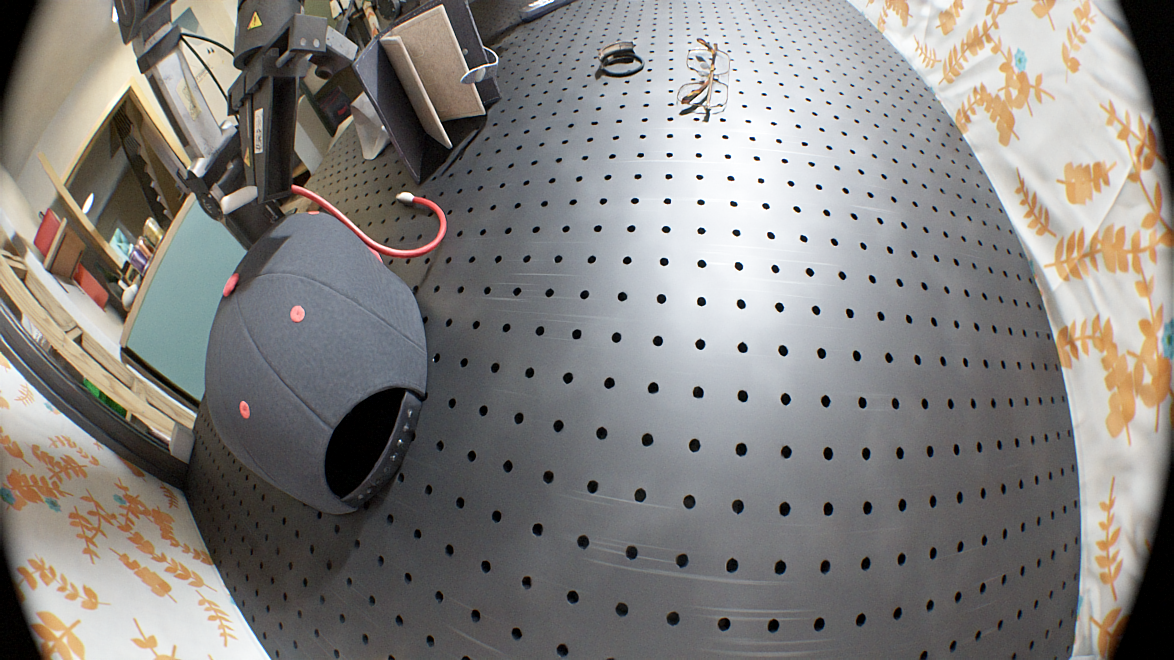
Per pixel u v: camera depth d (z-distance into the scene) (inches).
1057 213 3.05
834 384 6.22
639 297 8.46
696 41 14.54
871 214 7.75
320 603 6.44
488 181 12.37
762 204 8.88
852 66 11.46
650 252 9.00
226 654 4.15
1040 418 3.24
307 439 5.81
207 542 8.08
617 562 5.91
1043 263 4.06
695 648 4.78
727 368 7.10
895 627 3.52
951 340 5.47
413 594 6.31
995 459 3.78
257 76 5.16
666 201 9.85
